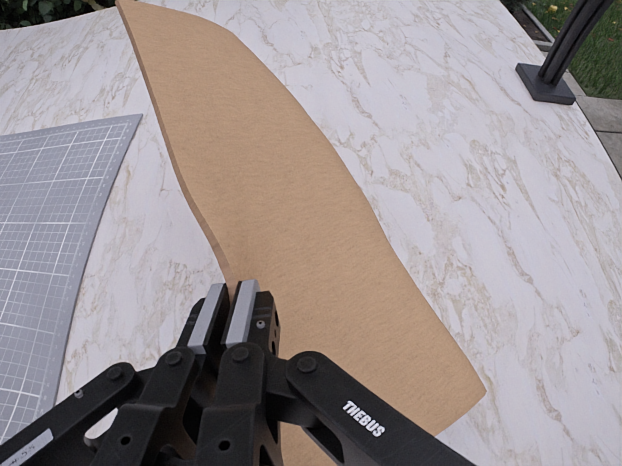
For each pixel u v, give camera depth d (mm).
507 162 270
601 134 1329
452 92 315
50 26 485
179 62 149
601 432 164
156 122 313
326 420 67
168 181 275
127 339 212
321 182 183
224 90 161
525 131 288
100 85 359
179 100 137
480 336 203
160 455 61
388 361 164
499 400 182
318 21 390
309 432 82
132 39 137
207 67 161
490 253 231
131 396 80
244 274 135
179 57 151
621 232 231
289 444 130
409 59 343
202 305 119
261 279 148
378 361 163
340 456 74
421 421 152
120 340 212
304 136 187
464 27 382
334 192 186
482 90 317
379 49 353
